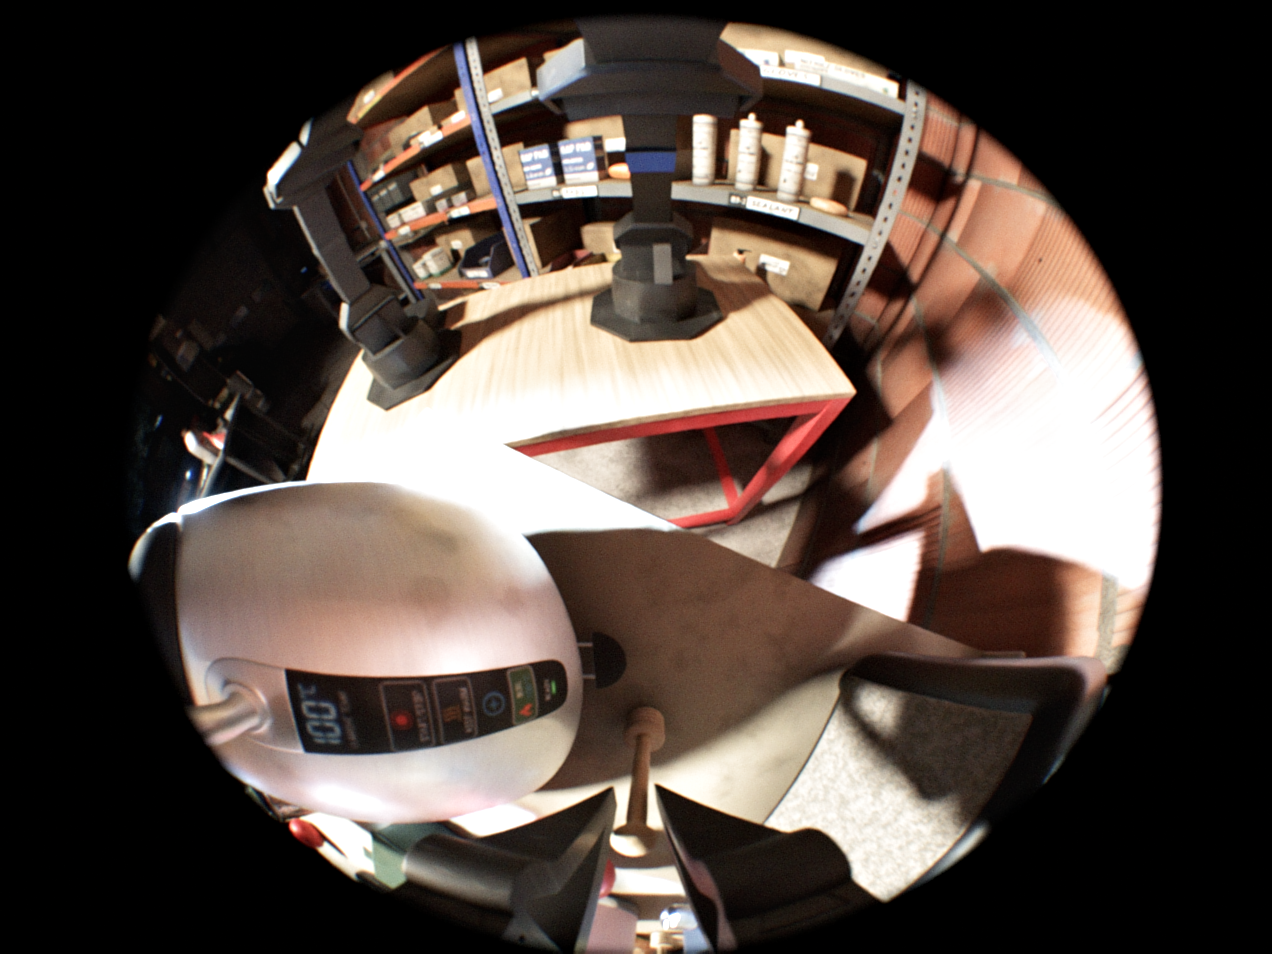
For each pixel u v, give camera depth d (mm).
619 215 907
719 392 351
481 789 56
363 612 55
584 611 161
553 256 987
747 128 252
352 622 51
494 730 68
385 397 385
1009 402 195
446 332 443
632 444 1228
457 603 84
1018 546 144
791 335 398
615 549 176
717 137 446
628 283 346
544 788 110
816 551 715
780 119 292
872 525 493
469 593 91
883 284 688
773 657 144
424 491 126
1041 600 89
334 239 142
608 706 137
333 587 52
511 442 339
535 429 341
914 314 519
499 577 109
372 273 1830
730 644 149
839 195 399
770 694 134
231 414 499
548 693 94
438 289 1838
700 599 161
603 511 186
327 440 374
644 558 173
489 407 362
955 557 240
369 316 290
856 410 839
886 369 669
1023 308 133
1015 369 175
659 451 1208
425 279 1147
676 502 1116
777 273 733
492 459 206
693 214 801
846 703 99
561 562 174
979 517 220
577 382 369
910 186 294
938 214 299
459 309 493
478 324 454
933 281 408
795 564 816
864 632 143
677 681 142
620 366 377
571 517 185
